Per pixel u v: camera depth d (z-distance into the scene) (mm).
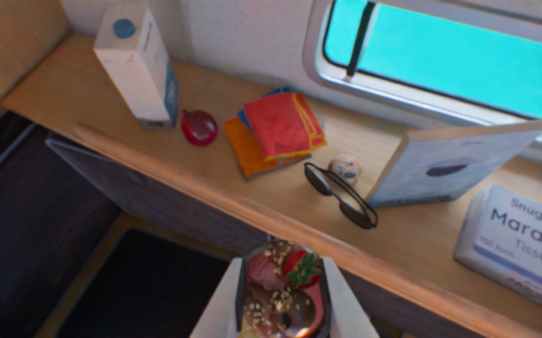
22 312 808
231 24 592
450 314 469
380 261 461
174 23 630
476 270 494
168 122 593
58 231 818
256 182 567
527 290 462
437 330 680
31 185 694
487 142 376
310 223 535
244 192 559
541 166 578
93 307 953
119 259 1014
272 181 568
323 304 163
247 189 562
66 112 633
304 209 546
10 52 633
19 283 763
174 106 605
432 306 481
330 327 154
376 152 592
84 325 932
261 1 546
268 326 177
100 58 458
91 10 674
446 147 377
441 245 519
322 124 615
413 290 454
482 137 364
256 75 655
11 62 642
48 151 702
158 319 936
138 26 462
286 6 538
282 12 547
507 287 486
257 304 179
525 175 571
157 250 1024
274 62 616
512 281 464
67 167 766
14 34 627
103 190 846
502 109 560
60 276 888
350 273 627
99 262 1111
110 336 919
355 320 138
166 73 562
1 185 633
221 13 584
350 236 526
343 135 607
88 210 892
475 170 444
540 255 451
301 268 164
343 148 596
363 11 482
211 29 612
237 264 174
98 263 1109
